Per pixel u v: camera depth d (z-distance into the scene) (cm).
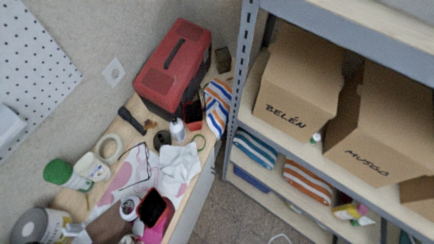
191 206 96.9
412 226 58.9
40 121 54.4
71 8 53.4
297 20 34.4
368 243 96.2
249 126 71.5
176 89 70.8
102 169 67.4
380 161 53.9
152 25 86.5
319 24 32.8
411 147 48.4
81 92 65.2
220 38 103.8
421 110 53.6
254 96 77.4
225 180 154.0
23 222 55.1
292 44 62.7
